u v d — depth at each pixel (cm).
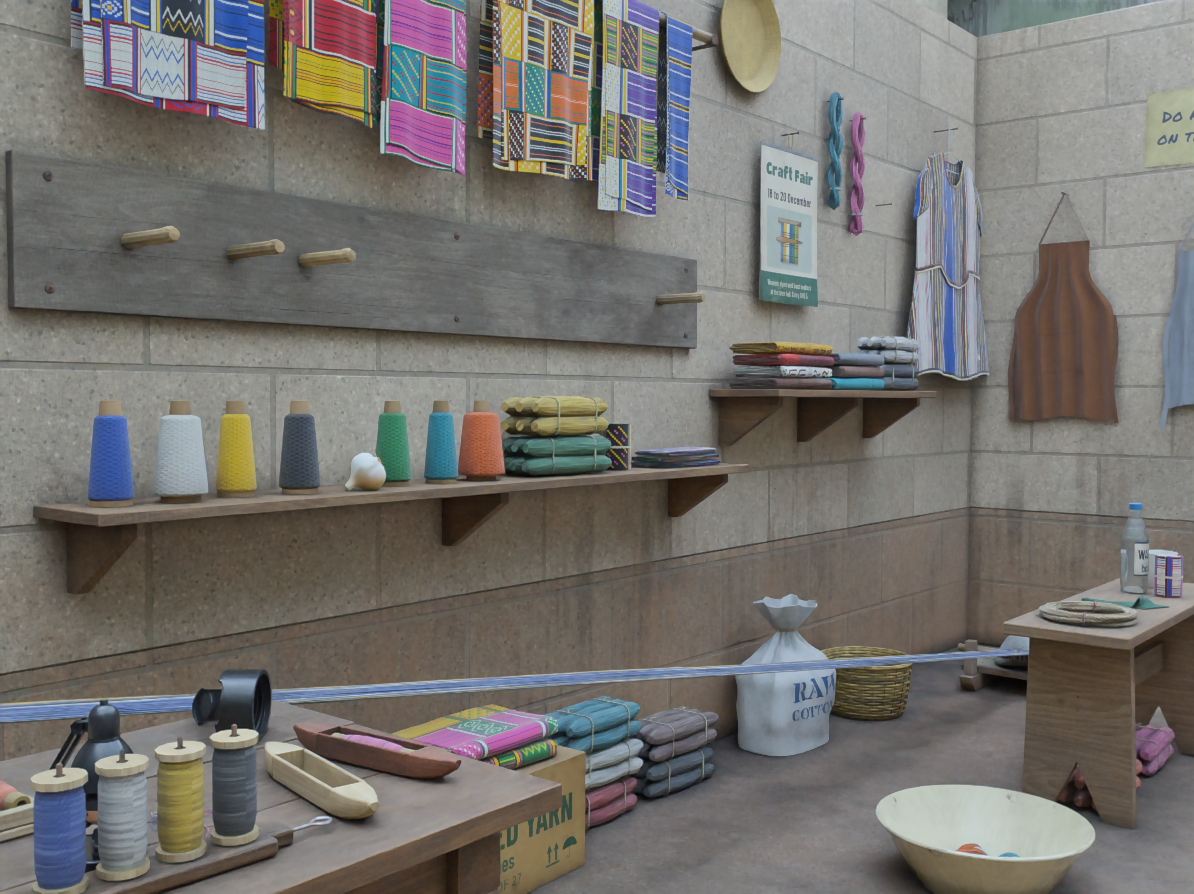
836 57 349.5
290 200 201.4
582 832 227.3
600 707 254.1
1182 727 301.1
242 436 184.8
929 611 410.8
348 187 213.5
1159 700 304.3
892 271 381.7
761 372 297.2
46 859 76.2
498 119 230.1
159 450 174.8
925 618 408.5
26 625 171.4
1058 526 415.2
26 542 171.0
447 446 215.1
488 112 233.1
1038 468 419.0
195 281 188.1
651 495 285.8
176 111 187.2
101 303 176.3
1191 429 387.2
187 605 191.1
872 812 257.9
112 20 169.7
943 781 279.0
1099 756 252.6
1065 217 410.8
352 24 201.8
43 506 169.7
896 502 388.6
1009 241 423.4
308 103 196.6
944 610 420.6
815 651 312.1
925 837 233.2
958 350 401.8
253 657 200.9
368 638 219.9
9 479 168.9
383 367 220.9
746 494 318.5
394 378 223.0
